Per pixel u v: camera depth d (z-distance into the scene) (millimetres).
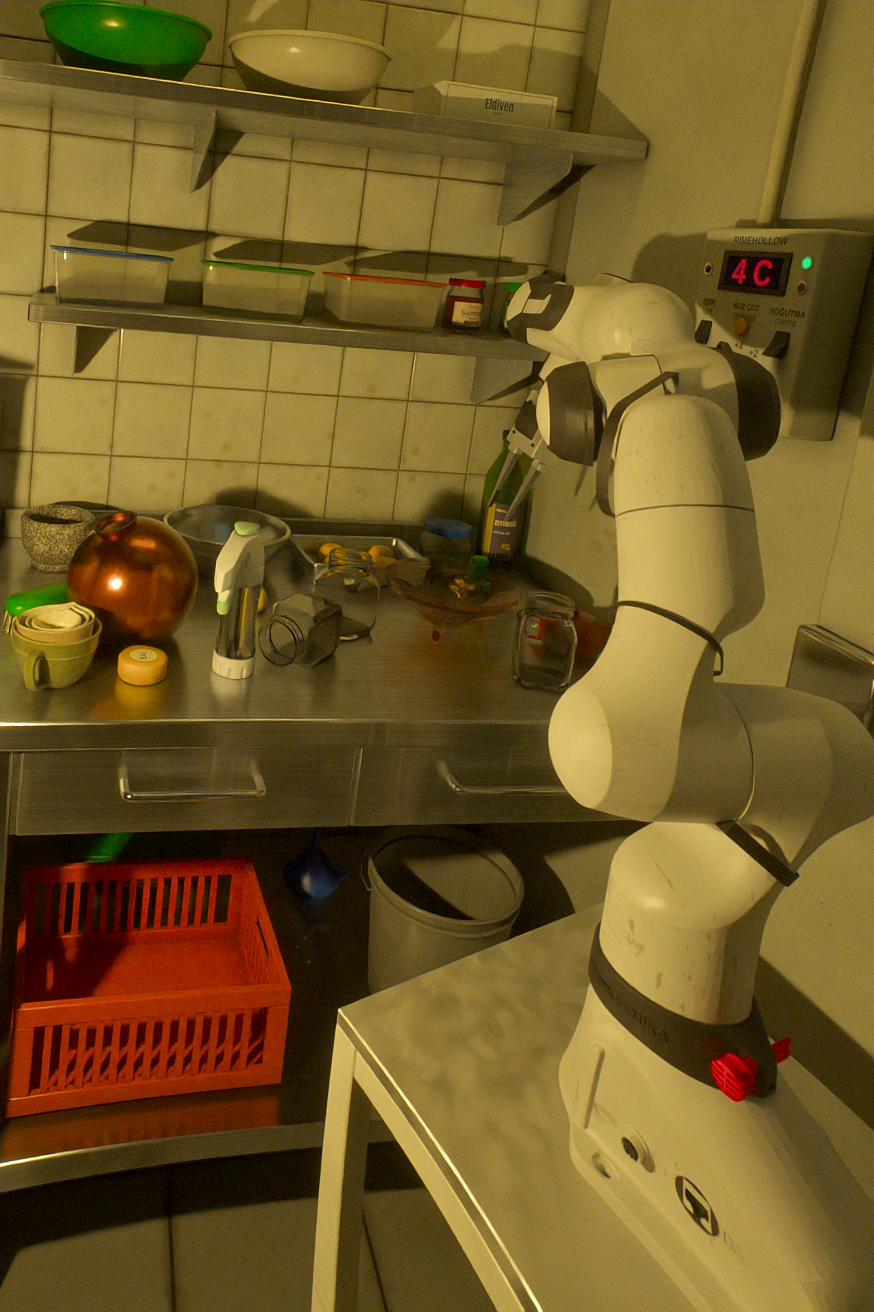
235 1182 1534
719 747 714
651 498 794
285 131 1660
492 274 1889
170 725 1181
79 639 1214
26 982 1547
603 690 743
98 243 1733
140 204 1733
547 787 1297
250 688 1285
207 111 1502
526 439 1428
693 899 743
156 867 1631
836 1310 696
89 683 1255
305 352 1847
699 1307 725
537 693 1364
